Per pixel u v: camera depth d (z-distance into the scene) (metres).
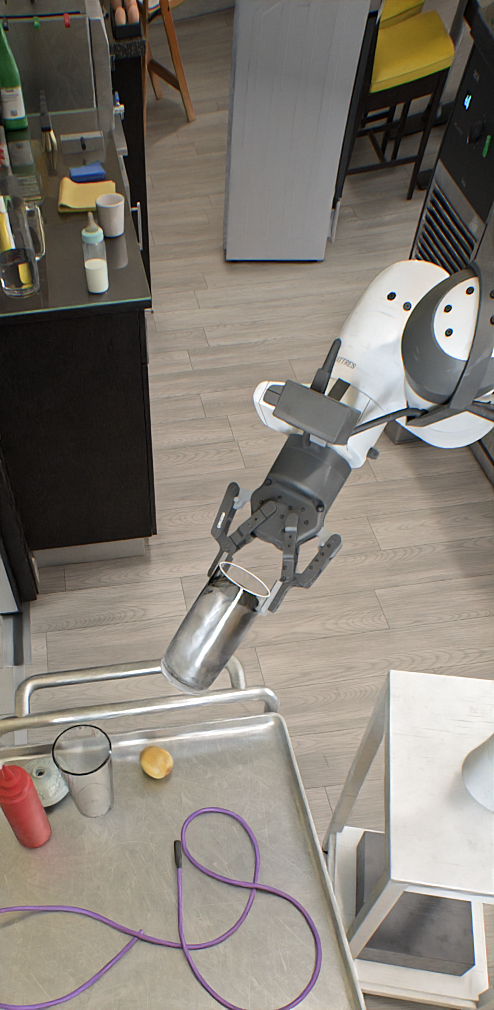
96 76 2.675
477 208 2.627
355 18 3.179
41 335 1.934
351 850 1.811
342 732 2.184
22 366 1.998
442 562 2.560
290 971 0.952
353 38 3.209
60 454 2.246
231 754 1.143
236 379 3.262
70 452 2.244
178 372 3.317
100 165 2.370
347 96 3.312
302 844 1.051
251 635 2.419
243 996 0.937
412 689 1.281
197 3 5.702
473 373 0.566
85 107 2.725
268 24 3.198
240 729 1.168
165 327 3.544
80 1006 0.940
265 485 0.733
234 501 0.744
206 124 4.898
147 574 2.606
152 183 4.490
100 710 1.105
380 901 1.173
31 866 1.053
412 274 0.654
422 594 2.480
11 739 2.231
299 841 1.053
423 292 0.654
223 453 2.971
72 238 2.102
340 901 1.739
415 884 1.090
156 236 4.101
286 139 3.423
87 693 2.317
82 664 2.386
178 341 3.466
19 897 1.027
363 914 1.266
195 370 3.320
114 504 2.430
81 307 1.878
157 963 0.966
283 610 2.474
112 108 2.735
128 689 2.318
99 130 2.512
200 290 3.732
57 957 0.977
